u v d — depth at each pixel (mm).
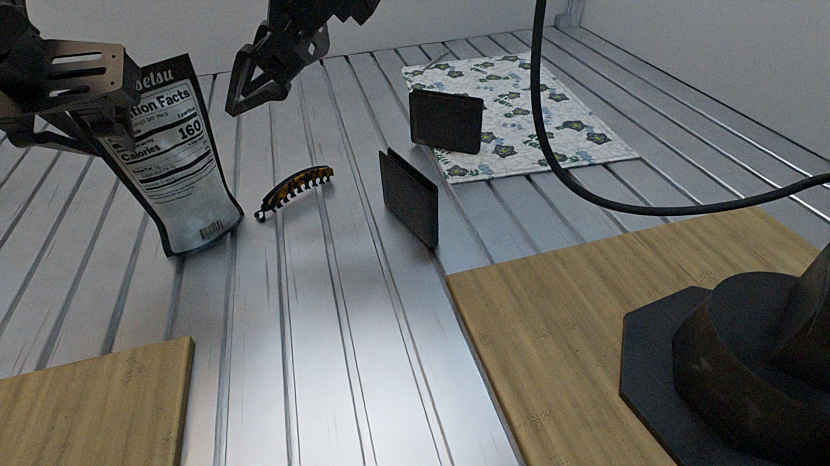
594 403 364
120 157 448
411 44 1052
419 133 689
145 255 546
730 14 723
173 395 387
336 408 387
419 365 425
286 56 356
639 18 912
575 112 761
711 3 751
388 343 434
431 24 1034
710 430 335
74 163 719
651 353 386
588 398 368
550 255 493
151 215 503
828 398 276
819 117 628
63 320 488
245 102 418
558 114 759
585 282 461
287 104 847
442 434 369
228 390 417
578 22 1095
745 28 704
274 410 388
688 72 824
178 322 466
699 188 594
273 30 343
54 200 643
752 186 592
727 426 321
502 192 608
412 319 454
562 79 874
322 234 560
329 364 420
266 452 361
